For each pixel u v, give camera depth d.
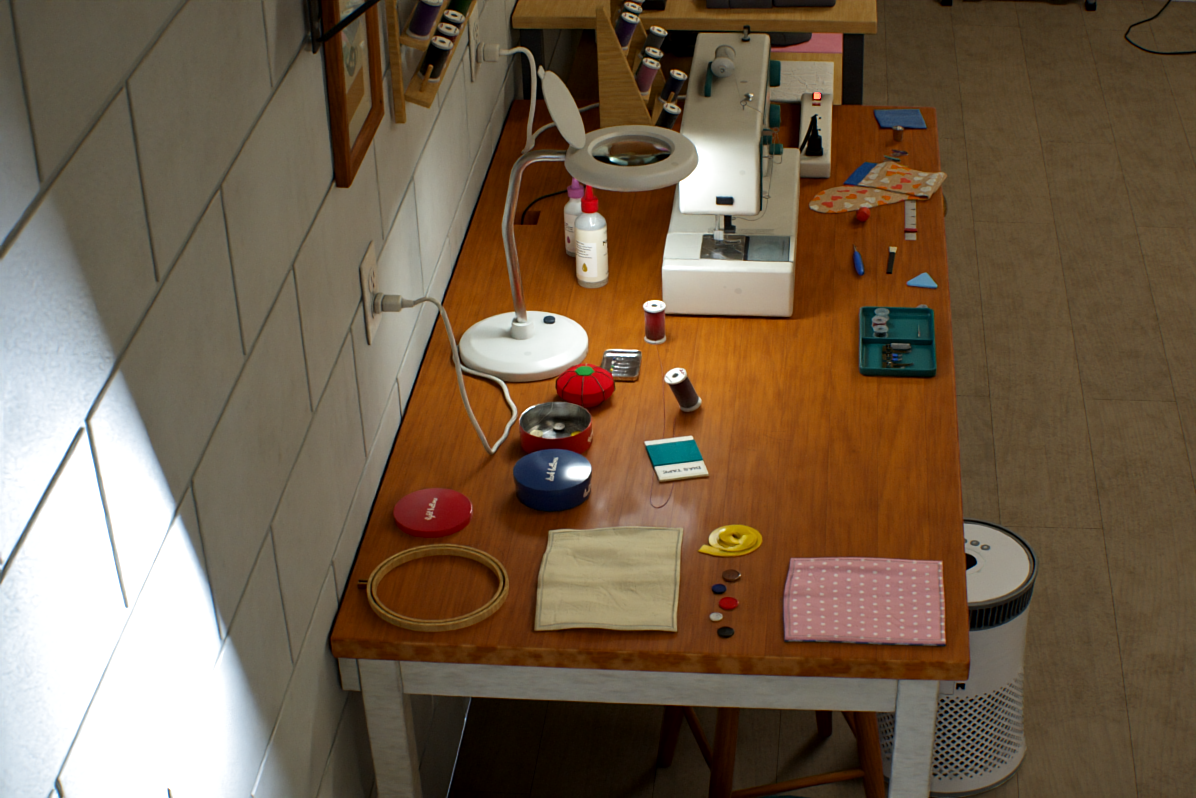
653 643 2.386
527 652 2.391
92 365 1.612
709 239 3.020
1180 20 5.805
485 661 2.405
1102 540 3.743
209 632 1.948
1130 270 4.579
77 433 1.594
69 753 1.578
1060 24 5.783
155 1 1.722
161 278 1.777
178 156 1.809
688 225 3.058
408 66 2.775
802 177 3.359
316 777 2.380
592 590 2.459
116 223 1.655
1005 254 4.653
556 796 3.232
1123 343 4.318
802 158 3.351
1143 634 3.512
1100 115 5.266
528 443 2.708
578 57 4.370
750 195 2.878
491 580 2.495
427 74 2.675
